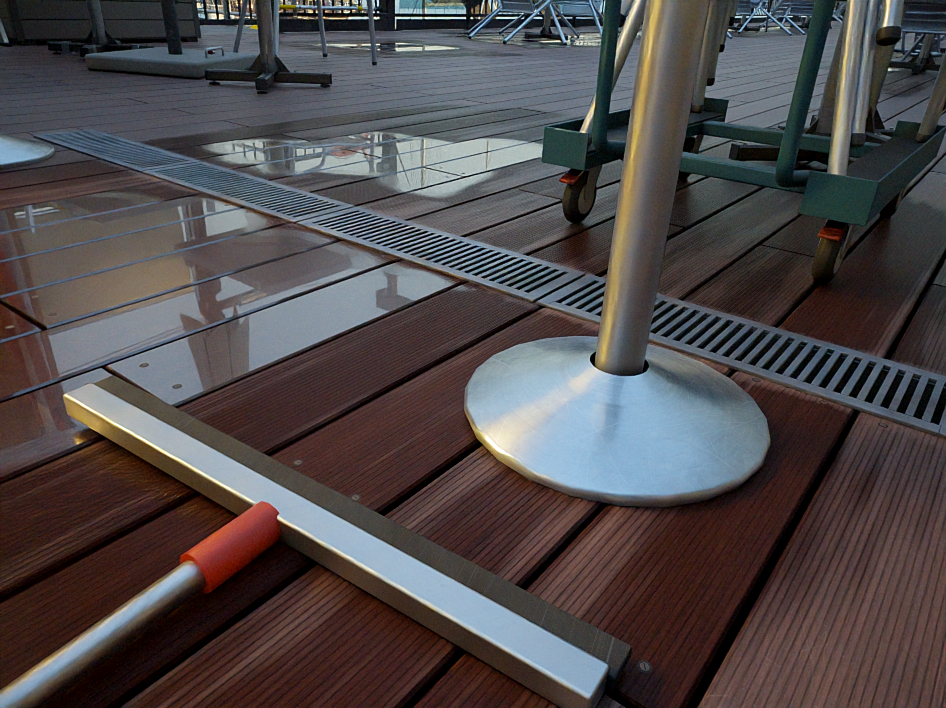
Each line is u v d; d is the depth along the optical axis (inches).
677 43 21.59
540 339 33.59
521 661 17.01
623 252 25.05
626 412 25.92
